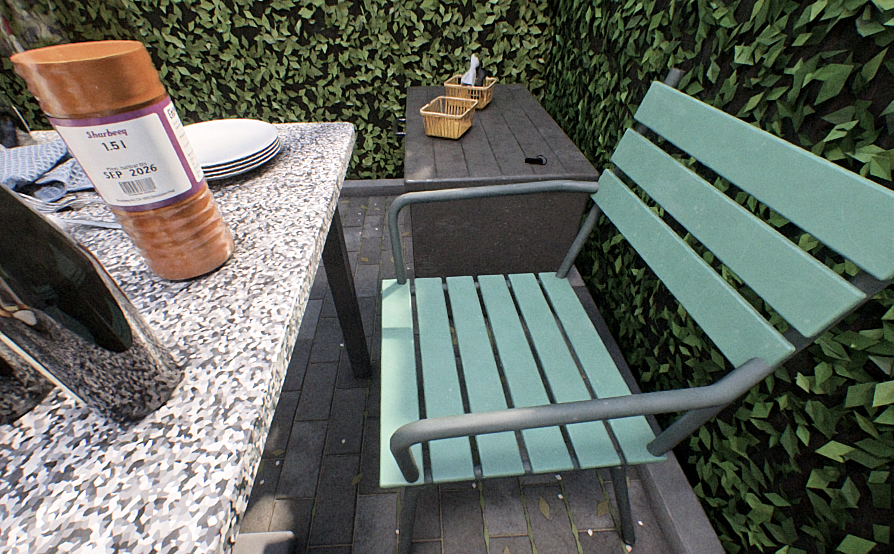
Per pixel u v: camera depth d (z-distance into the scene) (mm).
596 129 1320
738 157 457
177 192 343
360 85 1791
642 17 1045
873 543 536
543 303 787
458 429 367
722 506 822
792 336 391
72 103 275
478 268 1189
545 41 1829
